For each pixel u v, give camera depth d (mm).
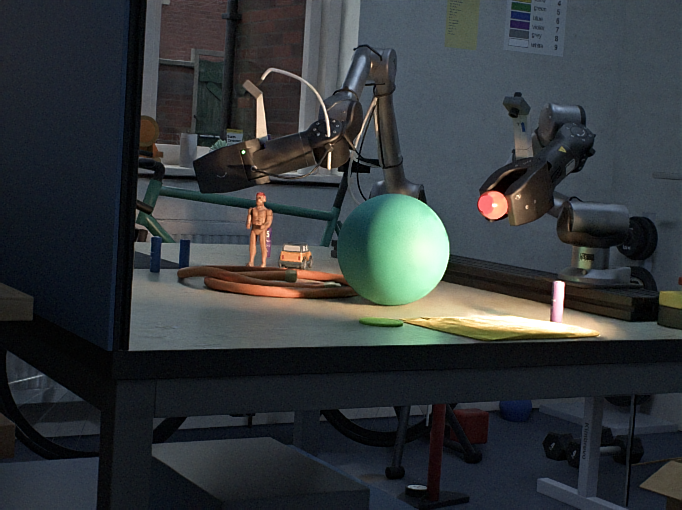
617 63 5205
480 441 4266
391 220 1970
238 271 2369
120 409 1467
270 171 2298
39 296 1681
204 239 4240
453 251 4882
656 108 5040
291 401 1576
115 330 1444
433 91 4762
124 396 1468
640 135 5115
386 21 4629
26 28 1760
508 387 1738
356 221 1996
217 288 2095
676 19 4955
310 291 2065
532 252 5078
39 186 1690
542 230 5093
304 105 4713
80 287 1531
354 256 1983
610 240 2189
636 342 1830
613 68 5197
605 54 5168
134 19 1419
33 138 1720
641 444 4261
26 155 1748
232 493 2190
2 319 1389
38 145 1698
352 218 2009
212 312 1828
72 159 1567
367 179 4655
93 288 1488
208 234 4245
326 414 4065
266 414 4518
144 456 1487
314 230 4562
